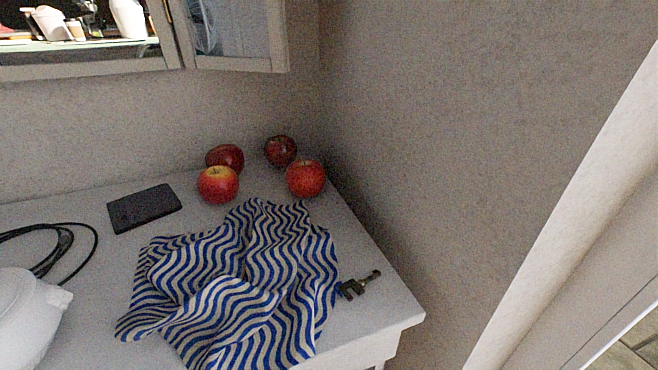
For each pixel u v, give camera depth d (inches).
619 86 6.77
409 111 14.56
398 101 15.27
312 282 14.49
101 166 23.28
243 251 17.14
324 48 23.41
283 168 25.27
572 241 10.77
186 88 22.50
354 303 14.21
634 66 6.48
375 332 12.97
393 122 16.18
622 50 6.60
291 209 20.38
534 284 11.89
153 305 14.15
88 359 12.22
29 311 11.20
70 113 20.68
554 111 8.15
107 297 14.70
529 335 15.79
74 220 19.90
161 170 25.22
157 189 22.26
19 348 10.58
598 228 10.99
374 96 17.53
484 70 9.98
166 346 12.57
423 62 12.79
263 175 24.54
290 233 17.60
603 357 38.17
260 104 25.30
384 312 13.77
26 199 22.65
